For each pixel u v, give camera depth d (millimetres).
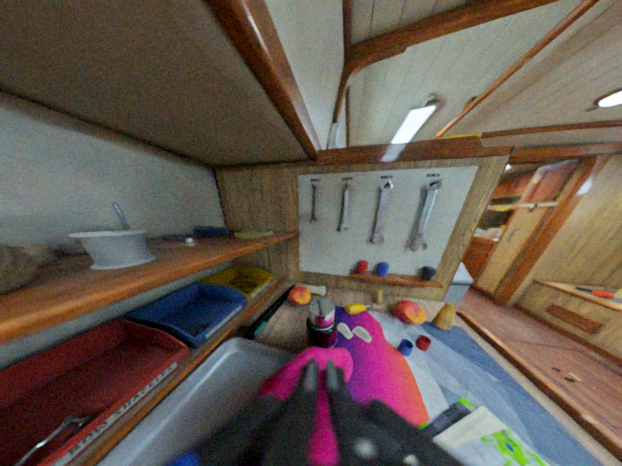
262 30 126
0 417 174
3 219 185
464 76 502
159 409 171
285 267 531
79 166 232
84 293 90
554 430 172
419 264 403
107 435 163
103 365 234
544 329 1160
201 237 358
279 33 172
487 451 153
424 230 345
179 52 134
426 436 56
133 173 290
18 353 203
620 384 779
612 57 450
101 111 214
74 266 154
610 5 336
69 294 88
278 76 160
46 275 132
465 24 347
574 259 1204
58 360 214
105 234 139
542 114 701
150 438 160
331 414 78
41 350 218
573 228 1135
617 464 149
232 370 232
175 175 359
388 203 365
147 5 104
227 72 150
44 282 119
